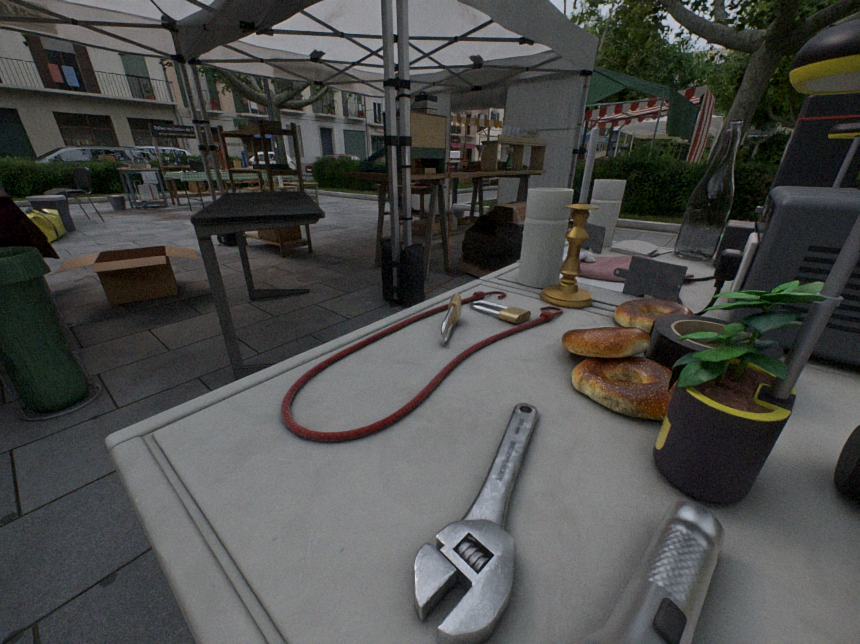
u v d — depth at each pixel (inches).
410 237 94.54
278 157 404.70
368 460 11.35
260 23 102.99
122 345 77.29
